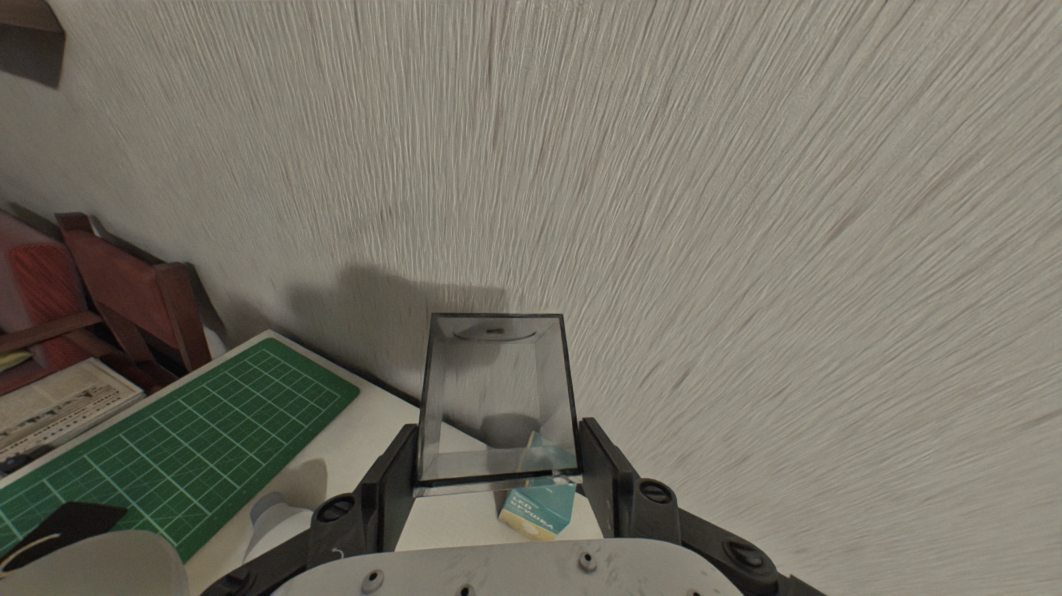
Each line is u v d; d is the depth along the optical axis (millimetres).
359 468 335
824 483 232
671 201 172
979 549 208
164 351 1067
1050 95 106
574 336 255
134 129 366
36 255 600
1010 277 134
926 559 230
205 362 580
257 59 237
